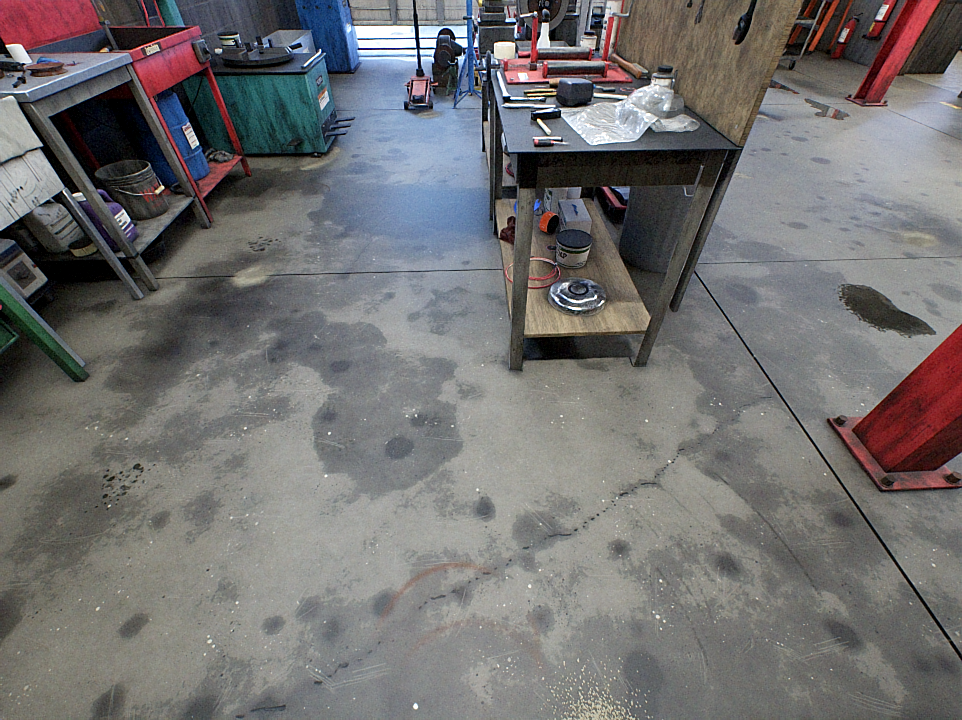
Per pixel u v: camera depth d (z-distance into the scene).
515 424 1.620
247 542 1.307
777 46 1.006
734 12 1.159
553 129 1.274
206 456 1.521
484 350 1.905
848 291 2.217
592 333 1.695
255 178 3.223
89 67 1.848
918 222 2.742
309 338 1.960
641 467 1.490
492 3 2.513
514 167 1.290
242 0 4.405
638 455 1.524
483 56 2.493
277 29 5.221
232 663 1.091
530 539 1.314
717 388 1.747
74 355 1.794
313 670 1.081
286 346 1.922
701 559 1.272
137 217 2.312
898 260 2.426
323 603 1.189
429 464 1.498
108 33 2.556
